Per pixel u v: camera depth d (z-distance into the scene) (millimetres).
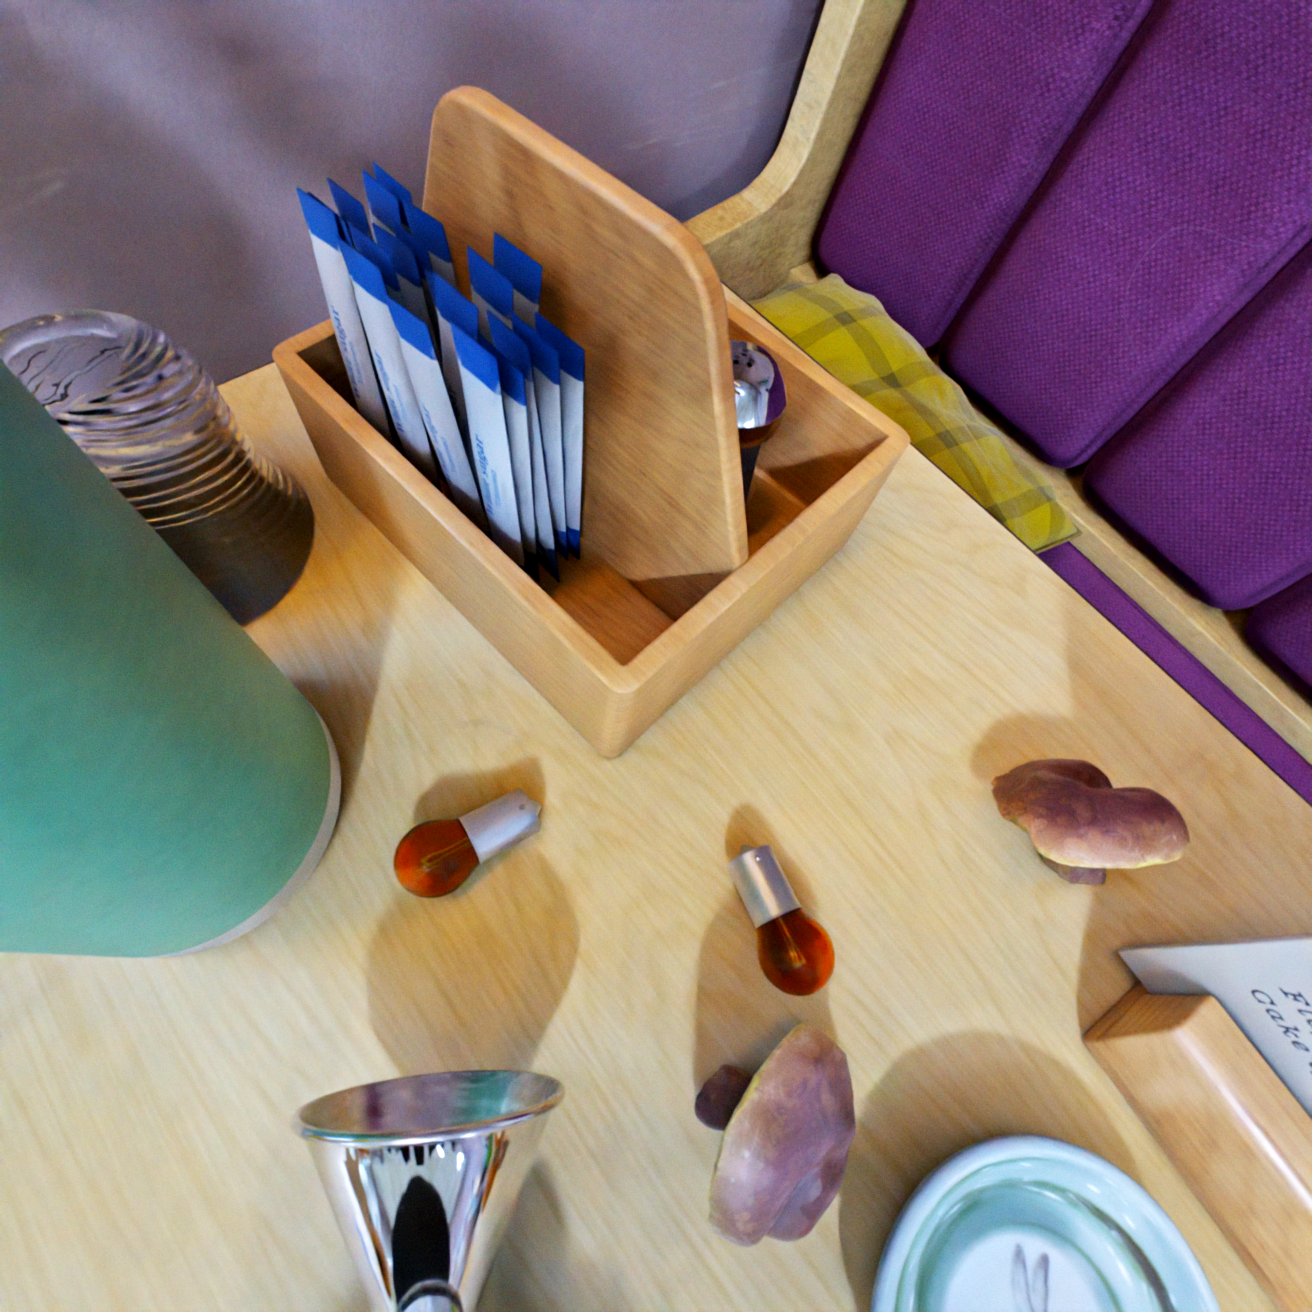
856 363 596
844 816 235
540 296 184
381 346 186
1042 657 272
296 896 205
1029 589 286
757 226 715
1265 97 446
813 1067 163
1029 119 551
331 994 195
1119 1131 201
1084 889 232
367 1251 134
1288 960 165
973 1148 175
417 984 199
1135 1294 173
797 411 254
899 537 291
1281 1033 175
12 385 89
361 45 449
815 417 249
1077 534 616
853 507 234
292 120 458
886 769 244
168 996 190
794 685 255
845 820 234
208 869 147
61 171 402
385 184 182
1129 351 579
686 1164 186
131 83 391
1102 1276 176
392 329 178
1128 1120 202
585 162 148
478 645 248
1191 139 488
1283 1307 181
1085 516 690
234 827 148
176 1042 185
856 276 751
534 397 170
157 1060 183
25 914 113
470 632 250
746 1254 179
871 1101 198
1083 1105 203
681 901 217
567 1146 185
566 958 206
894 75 618
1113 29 496
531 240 172
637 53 576
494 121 154
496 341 166
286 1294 165
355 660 240
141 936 150
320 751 194
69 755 98
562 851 220
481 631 243
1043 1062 207
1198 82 466
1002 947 221
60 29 356
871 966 214
